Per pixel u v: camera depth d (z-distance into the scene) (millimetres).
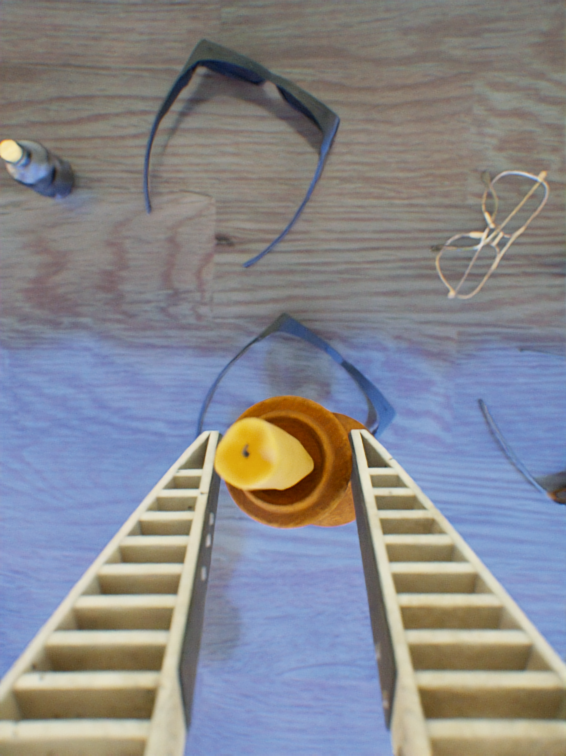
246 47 586
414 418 611
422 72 583
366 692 637
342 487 184
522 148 585
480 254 595
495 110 583
